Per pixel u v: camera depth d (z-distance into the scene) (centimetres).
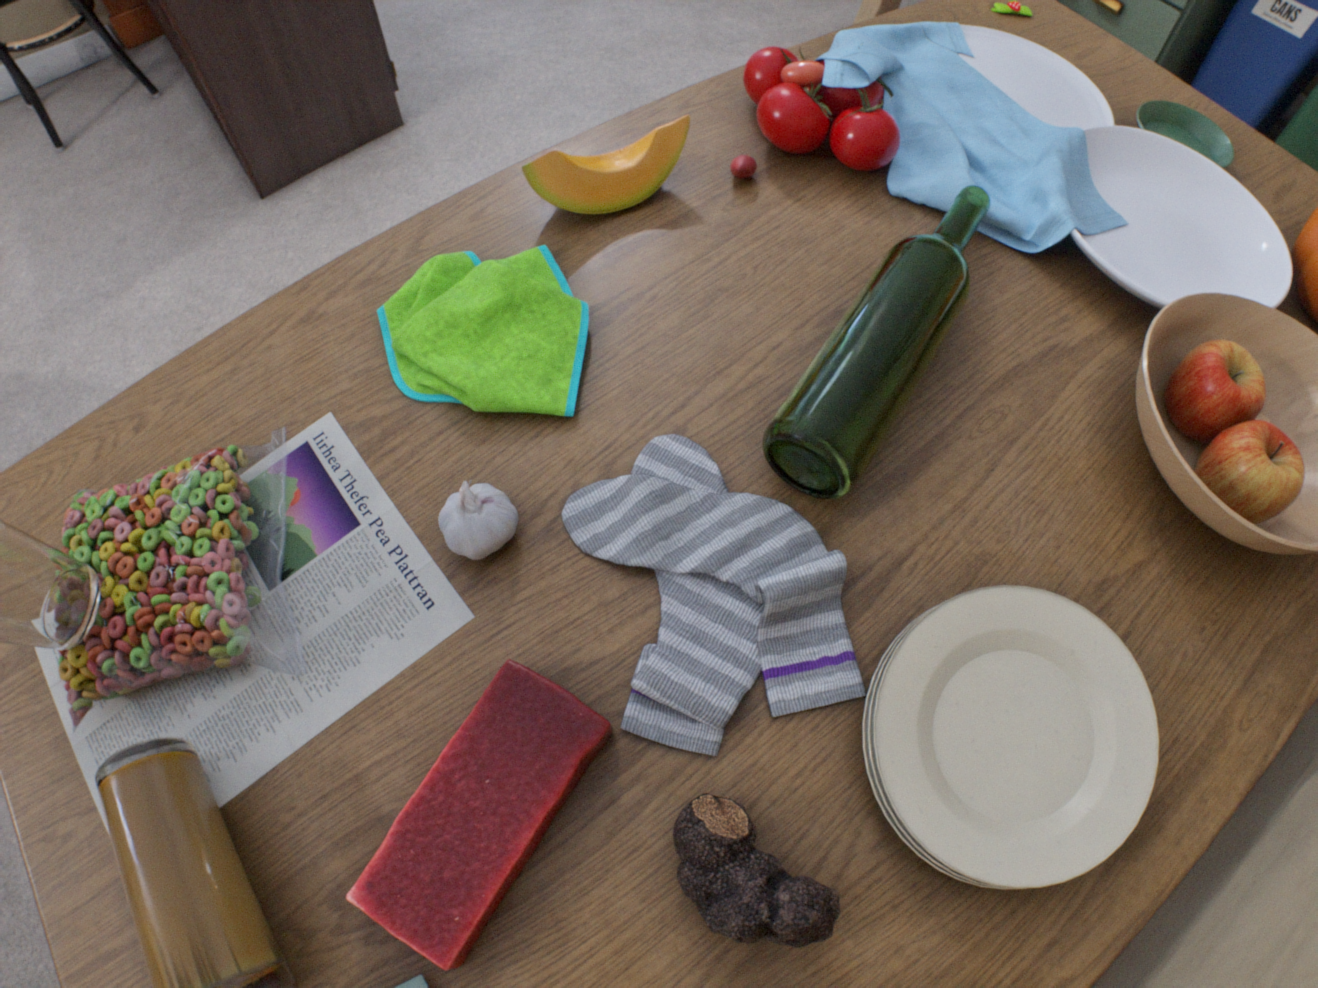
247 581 51.0
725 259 64.5
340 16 152.6
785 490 54.6
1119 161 70.2
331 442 56.2
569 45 203.5
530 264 63.4
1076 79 77.9
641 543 51.2
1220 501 45.9
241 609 46.0
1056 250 66.2
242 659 46.5
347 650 49.0
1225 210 67.4
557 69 197.7
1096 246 65.2
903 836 42.4
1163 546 52.8
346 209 172.6
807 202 67.9
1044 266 65.2
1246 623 49.9
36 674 47.2
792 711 47.3
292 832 43.5
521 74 196.8
